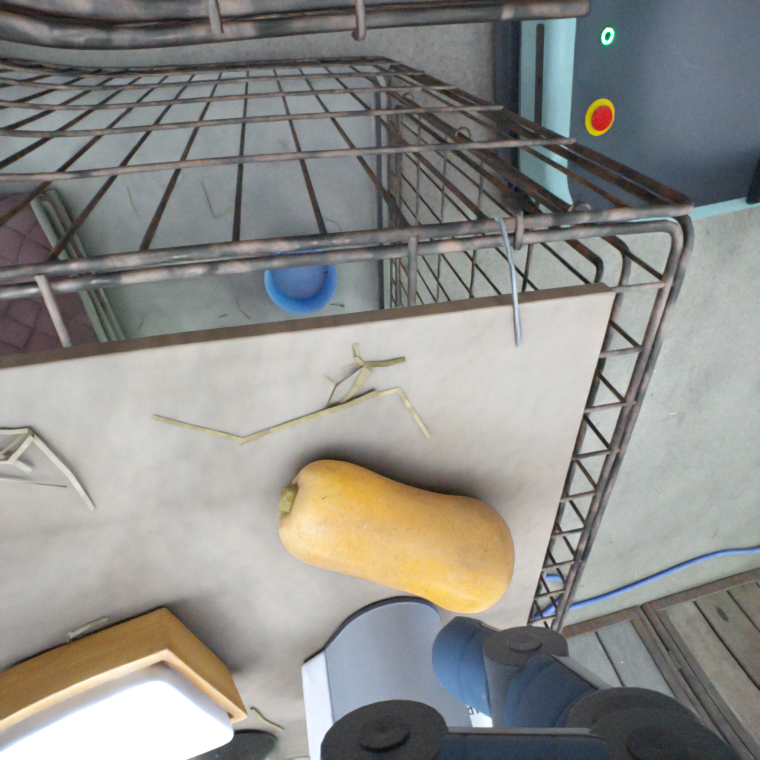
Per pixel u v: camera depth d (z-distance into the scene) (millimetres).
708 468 1780
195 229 921
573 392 275
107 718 308
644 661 2067
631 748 57
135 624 285
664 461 1689
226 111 828
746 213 1203
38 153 796
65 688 258
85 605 280
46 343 887
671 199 261
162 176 859
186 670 273
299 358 223
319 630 346
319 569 309
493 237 229
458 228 221
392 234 216
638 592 2192
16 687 273
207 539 272
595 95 708
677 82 723
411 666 308
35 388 202
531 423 281
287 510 235
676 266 261
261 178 899
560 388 271
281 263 212
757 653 2074
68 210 851
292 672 369
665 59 701
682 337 1385
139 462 234
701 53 709
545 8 198
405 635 323
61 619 282
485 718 379
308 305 1024
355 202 961
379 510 237
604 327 254
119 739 311
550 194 402
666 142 772
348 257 217
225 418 231
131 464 234
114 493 241
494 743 62
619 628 2184
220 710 303
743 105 768
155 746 306
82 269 194
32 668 282
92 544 255
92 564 263
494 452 287
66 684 260
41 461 221
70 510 240
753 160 825
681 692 1961
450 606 265
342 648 337
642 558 2027
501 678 103
